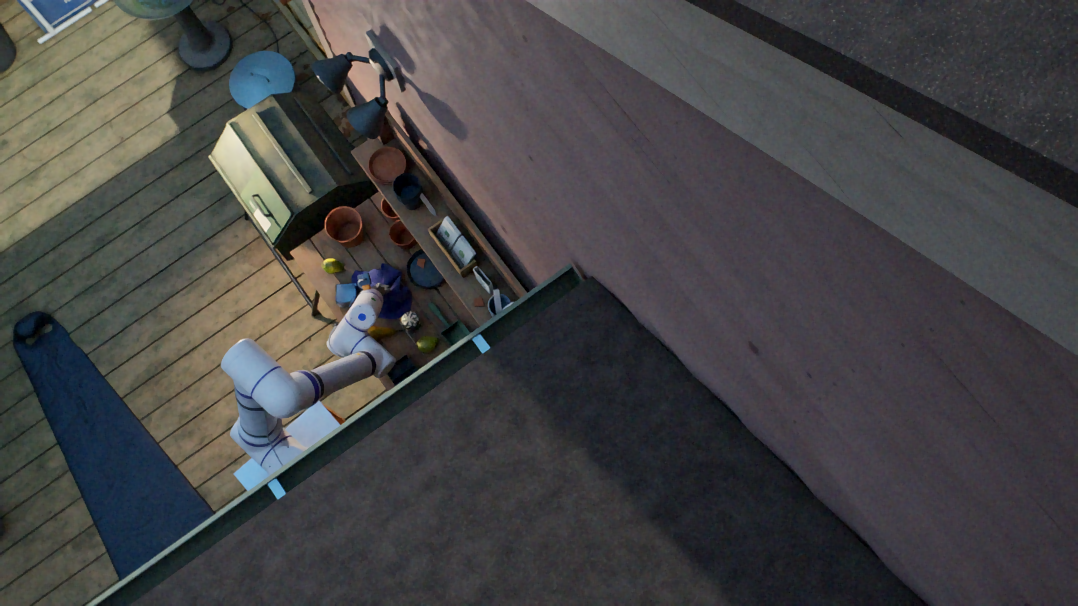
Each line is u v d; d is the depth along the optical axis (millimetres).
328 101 5394
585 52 1582
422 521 2290
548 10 1521
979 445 1227
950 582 1655
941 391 1232
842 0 801
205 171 5306
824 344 1472
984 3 742
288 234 4317
